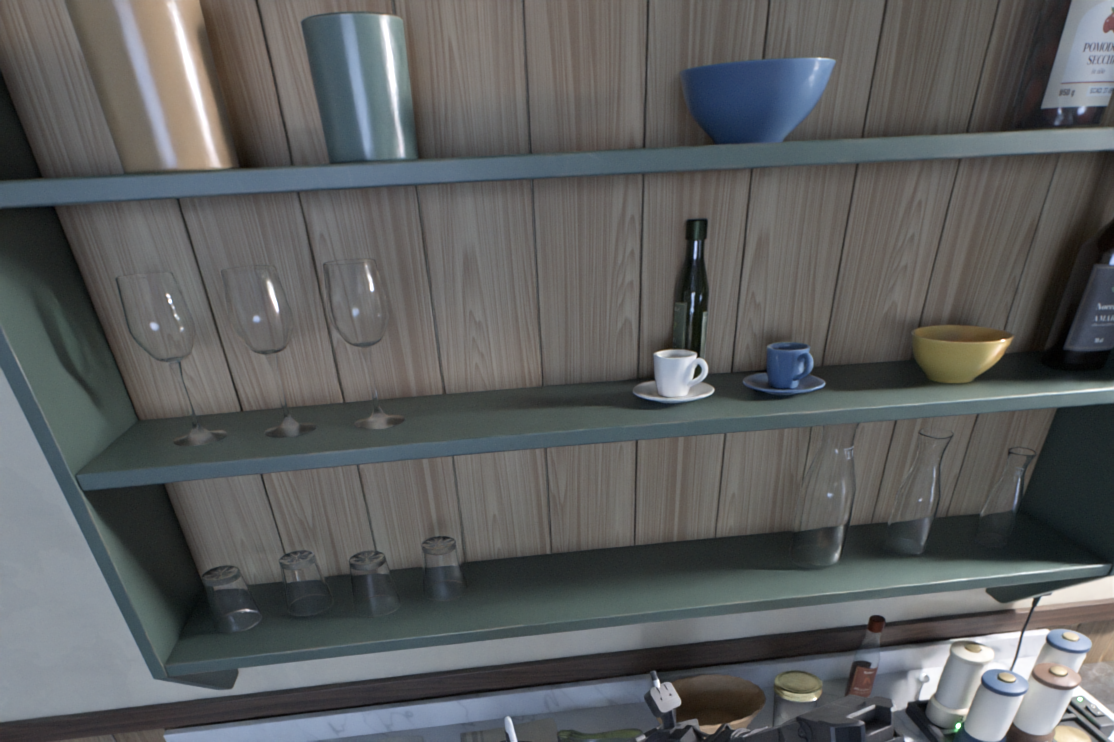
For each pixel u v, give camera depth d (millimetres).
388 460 930
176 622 1133
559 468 1220
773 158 784
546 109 919
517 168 757
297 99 879
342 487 1187
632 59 900
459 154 935
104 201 726
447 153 932
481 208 975
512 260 1019
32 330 832
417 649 1420
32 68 828
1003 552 1254
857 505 1344
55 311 886
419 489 1208
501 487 1226
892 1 901
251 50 846
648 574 1235
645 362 1132
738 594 1168
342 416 1039
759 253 1057
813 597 1162
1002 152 811
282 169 730
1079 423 1237
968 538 1304
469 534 1271
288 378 1072
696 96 811
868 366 1158
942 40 932
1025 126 903
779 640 1510
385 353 1070
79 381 923
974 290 1132
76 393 912
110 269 957
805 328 1133
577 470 1227
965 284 1125
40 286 860
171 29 708
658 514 1299
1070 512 1280
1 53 817
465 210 974
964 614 1556
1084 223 1094
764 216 1028
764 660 1564
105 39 697
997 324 1171
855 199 1031
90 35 699
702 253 1047
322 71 757
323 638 1110
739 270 1068
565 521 1282
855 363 1178
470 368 1101
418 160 742
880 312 1133
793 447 1255
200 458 912
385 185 751
